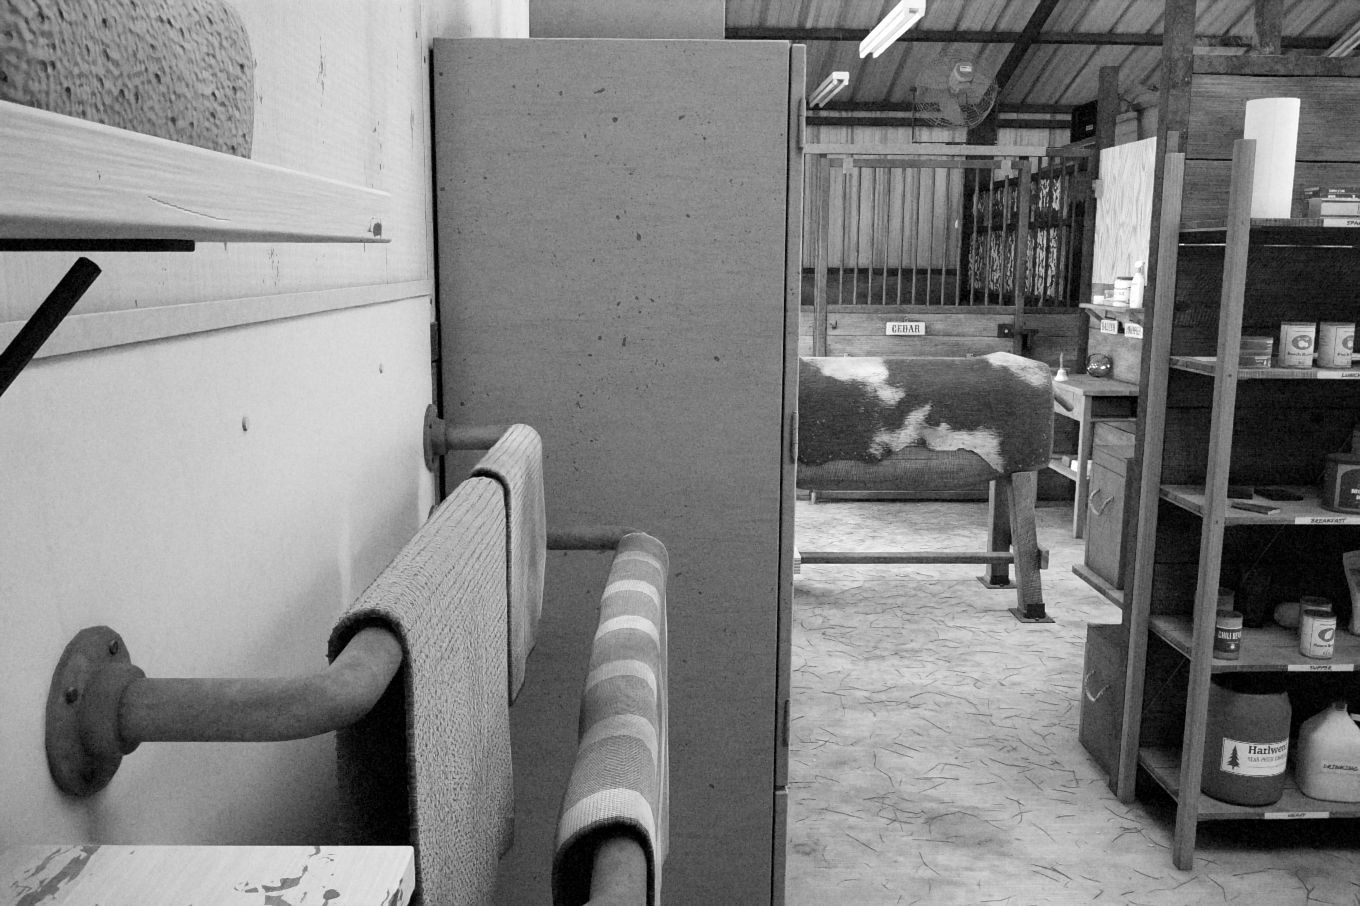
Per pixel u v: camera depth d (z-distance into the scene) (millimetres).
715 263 1527
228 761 774
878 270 10509
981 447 5094
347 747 686
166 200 249
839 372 5122
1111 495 3566
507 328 1536
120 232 262
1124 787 3365
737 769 1648
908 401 5075
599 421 1559
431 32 1499
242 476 800
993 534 5532
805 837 3170
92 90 306
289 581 905
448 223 1511
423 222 1454
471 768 892
